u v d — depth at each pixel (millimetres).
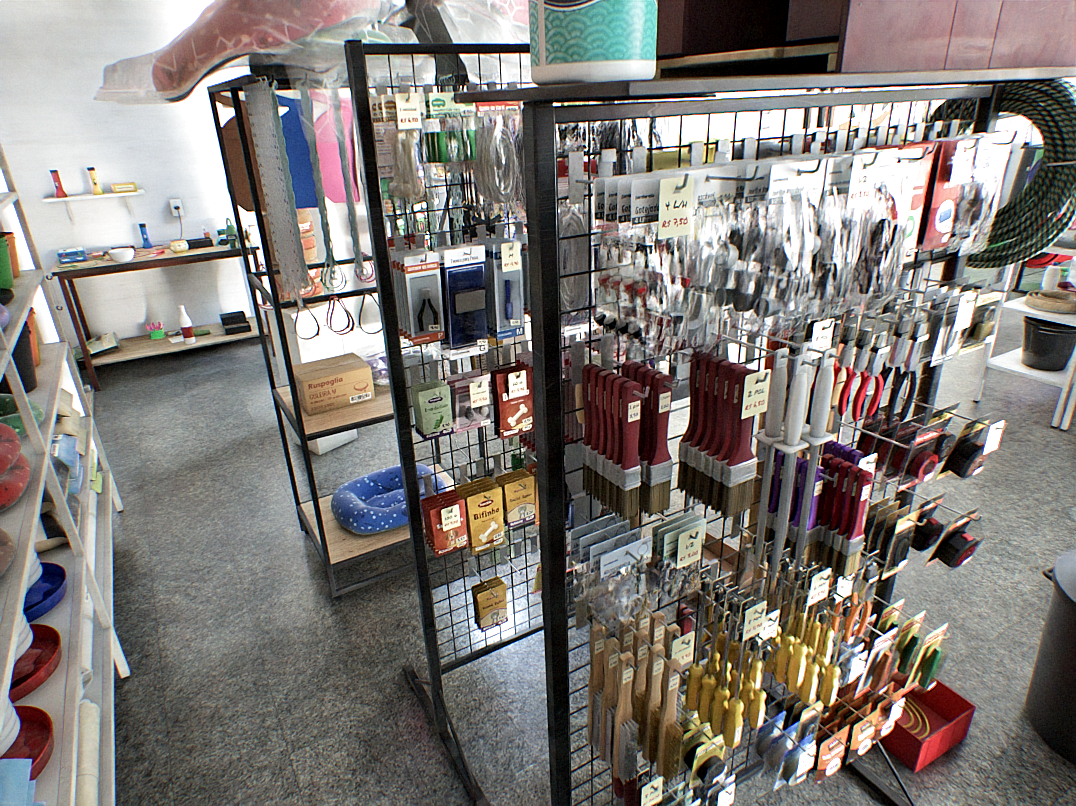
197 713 2197
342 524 2791
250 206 2657
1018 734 2010
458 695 2223
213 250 4912
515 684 2255
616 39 743
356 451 3823
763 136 11954
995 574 2663
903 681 2167
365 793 1918
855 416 1142
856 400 1126
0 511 1676
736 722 1164
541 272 868
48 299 2890
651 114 876
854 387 4365
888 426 1210
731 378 900
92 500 2893
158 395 4702
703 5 1068
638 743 1164
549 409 950
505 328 1560
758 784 1897
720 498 966
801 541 1073
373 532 2769
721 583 1131
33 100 4569
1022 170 8734
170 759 2044
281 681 2306
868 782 1868
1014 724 2041
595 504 1213
